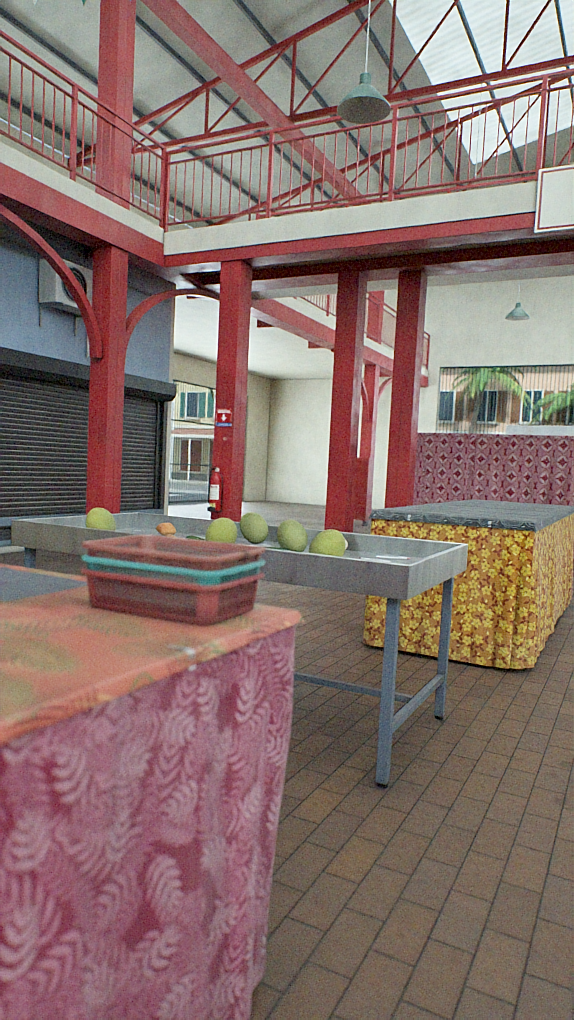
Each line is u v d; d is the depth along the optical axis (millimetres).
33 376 8485
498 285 19468
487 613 4383
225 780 1415
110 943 1115
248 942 1484
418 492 11274
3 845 909
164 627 1426
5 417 8422
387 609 2647
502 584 4341
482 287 19673
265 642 1522
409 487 8952
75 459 9508
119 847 1129
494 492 10741
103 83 8222
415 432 8995
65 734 989
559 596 5949
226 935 1424
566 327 18698
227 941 1427
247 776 1480
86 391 9596
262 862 1594
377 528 4710
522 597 4285
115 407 8557
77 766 1018
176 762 1245
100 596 1630
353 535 3702
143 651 1241
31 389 8736
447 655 3448
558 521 5534
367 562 2634
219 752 1387
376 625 4730
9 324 8254
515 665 4336
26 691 1003
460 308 19986
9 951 924
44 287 8476
